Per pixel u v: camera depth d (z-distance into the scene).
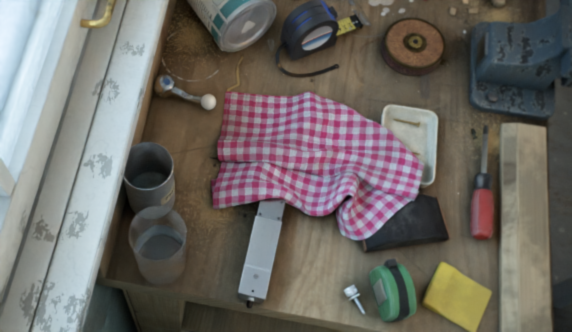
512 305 0.922
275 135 1.020
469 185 1.010
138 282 0.937
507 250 0.957
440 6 1.147
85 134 0.783
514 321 0.912
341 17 1.134
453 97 1.073
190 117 1.049
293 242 0.967
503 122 1.055
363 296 0.936
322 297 0.934
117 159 0.771
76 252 0.724
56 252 0.724
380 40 1.116
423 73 1.084
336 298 0.934
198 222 0.976
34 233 0.732
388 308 0.880
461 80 1.087
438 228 0.949
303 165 0.993
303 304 0.929
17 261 0.720
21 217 0.711
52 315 0.695
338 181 0.976
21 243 0.729
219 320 1.300
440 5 1.148
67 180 0.758
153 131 1.037
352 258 0.959
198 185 1.001
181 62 1.091
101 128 0.787
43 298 0.702
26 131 0.708
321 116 1.023
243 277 0.910
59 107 0.777
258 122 1.045
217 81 1.077
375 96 1.071
